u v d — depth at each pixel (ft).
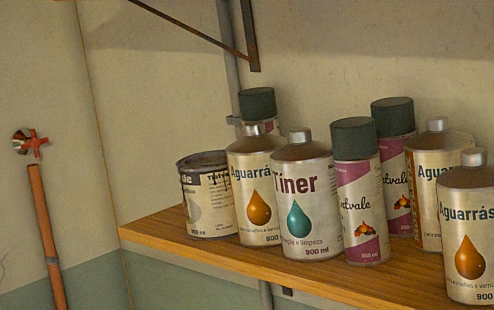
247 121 5.580
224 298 6.703
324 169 4.690
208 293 6.833
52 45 7.048
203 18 6.062
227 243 5.217
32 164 6.994
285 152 4.743
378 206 4.582
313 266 4.729
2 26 6.792
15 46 6.868
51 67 7.060
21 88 6.927
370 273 4.545
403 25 4.892
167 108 6.607
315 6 5.314
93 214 7.398
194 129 6.441
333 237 4.773
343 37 5.220
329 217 4.744
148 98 6.745
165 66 6.496
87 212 7.363
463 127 4.781
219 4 5.781
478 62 4.613
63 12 7.078
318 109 5.511
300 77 5.551
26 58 6.929
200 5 6.050
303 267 4.735
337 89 5.357
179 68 6.386
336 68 5.320
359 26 5.113
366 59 5.138
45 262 7.141
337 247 4.793
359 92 5.239
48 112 7.079
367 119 4.568
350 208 4.580
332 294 4.481
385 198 4.916
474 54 4.618
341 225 4.804
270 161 4.795
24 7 6.883
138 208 7.224
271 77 5.736
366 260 4.623
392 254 4.731
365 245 4.605
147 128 6.853
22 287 7.080
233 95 5.910
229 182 5.248
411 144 4.613
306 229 4.739
